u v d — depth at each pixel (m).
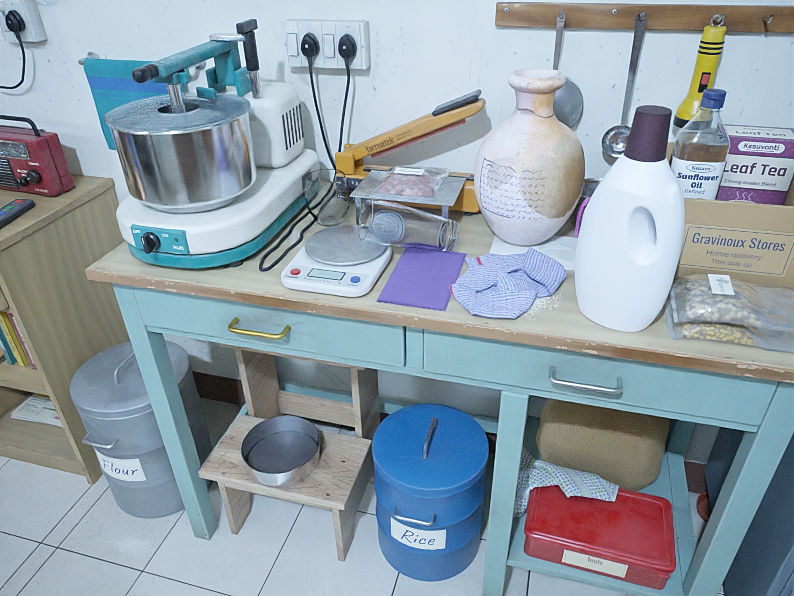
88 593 1.411
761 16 1.009
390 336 0.999
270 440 1.464
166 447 1.353
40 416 1.760
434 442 1.335
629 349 0.858
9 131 1.462
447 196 1.132
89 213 1.530
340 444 1.452
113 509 1.610
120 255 1.117
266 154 1.188
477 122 1.249
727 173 1.058
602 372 0.922
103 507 1.616
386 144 1.207
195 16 1.294
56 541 1.531
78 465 1.655
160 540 1.527
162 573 1.450
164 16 1.313
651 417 1.265
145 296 1.108
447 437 1.347
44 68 1.468
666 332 0.882
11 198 1.484
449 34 1.173
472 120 1.250
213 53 1.059
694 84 1.057
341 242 1.074
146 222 1.016
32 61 1.467
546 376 0.955
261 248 1.129
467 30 1.160
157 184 0.977
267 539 1.523
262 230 1.084
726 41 1.055
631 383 0.918
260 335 1.029
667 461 1.452
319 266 1.023
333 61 1.227
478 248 1.112
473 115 1.136
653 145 0.756
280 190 1.135
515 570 1.438
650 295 0.831
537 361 0.944
